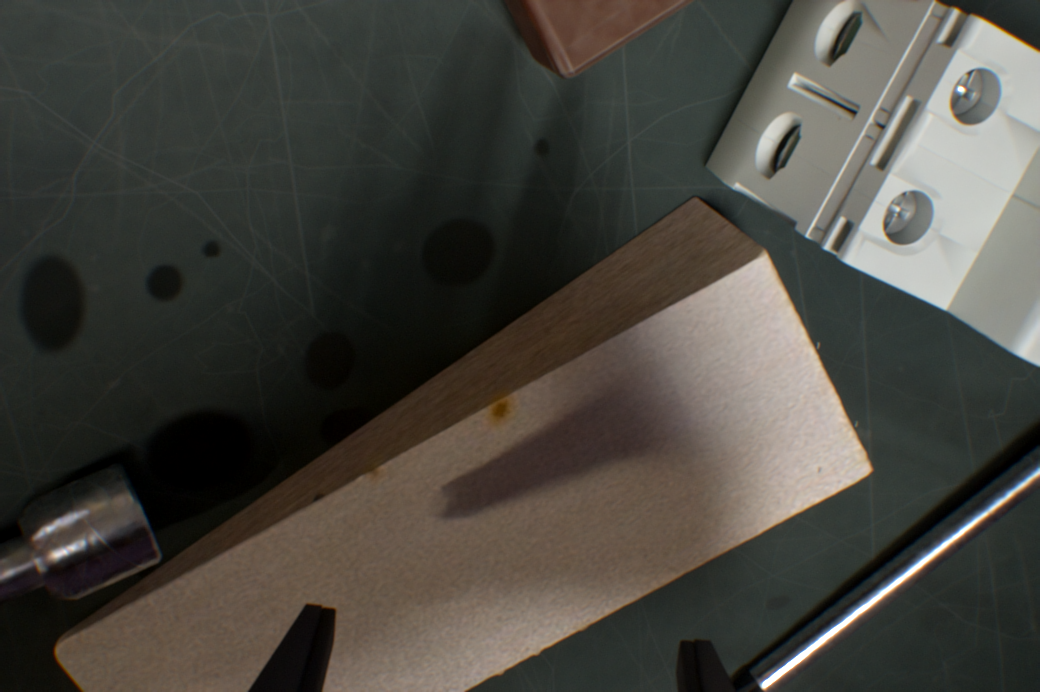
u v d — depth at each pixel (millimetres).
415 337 271
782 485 279
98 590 268
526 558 276
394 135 258
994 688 347
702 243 268
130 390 258
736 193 282
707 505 278
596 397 264
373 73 253
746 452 275
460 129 261
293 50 247
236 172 251
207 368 261
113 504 249
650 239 276
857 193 236
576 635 305
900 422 313
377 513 267
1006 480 316
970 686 345
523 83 262
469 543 273
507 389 263
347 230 261
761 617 318
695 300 259
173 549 270
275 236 257
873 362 305
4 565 249
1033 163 237
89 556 248
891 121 235
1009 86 232
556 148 268
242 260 256
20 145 239
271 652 276
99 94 240
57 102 238
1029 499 331
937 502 323
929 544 316
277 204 255
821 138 247
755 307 262
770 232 288
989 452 323
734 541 282
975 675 344
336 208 259
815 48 255
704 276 261
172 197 249
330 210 258
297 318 263
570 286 276
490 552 274
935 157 232
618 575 281
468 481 267
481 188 266
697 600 311
